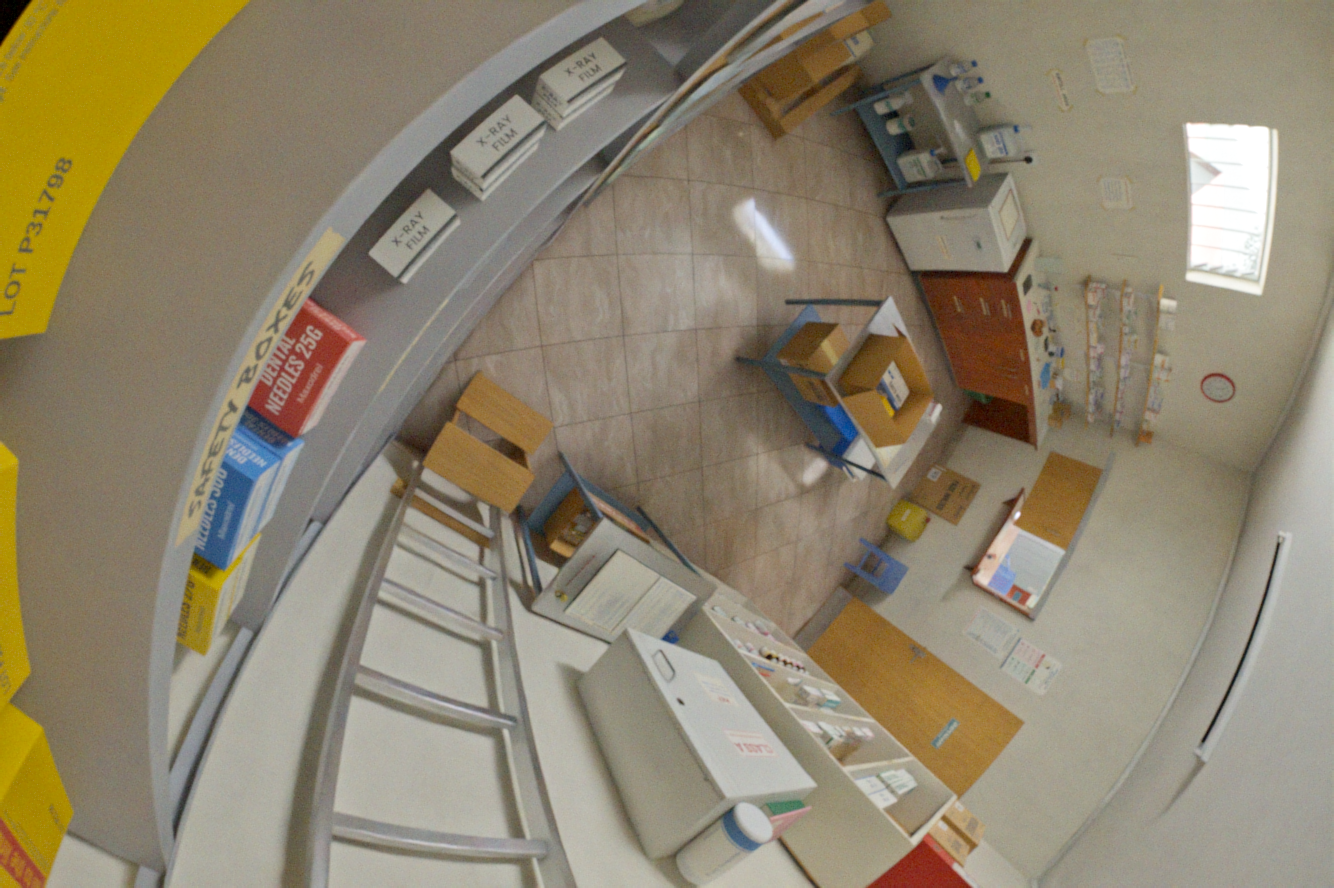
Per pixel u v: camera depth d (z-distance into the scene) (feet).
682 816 2.114
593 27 0.361
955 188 6.406
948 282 7.808
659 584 4.691
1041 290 6.991
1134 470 7.289
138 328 0.183
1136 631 5.685
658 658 3.396
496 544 4.299
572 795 2.223
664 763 2.458
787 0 0.800
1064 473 8.806
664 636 5.109
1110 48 2.069
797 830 2.909
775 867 2.547
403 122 0.270
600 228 5.433
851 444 8.398
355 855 0.935
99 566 0.192
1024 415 10.531
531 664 3.332
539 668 3.364
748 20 0.940
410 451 5.094
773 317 7.376
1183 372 5.183
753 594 9.910
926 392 5.559
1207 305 3.751
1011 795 5.790
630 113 1.368
